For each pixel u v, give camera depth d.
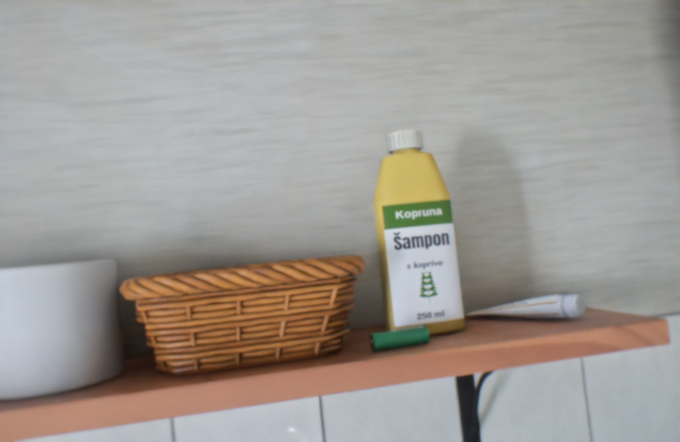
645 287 0.666
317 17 0.624
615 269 0.661
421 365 0.442
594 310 0.562
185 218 0.586
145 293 0.428
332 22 0.626
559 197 0.656
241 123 0.602
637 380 0.652
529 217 0.648
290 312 0.453
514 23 0.662
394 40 0.636
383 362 0.437
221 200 0.593
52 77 0.574
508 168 0.648
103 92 0.582
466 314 0.587
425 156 0.529
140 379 0.452
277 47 0.614
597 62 0.676
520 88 0.657
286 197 0.605
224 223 0.592
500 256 0.639
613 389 0.647
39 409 0.396
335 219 0.612
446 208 0.524
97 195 0.574
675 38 0.695
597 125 0.670
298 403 0.588
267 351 0.457
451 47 0.647
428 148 0.634
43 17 0.577
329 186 0.613
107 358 0.460
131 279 0.457
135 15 0.592
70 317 0.439
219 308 0.442
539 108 0.659
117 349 0.475
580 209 0.659
